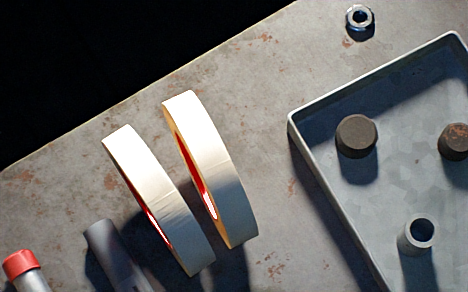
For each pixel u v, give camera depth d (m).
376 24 0.779
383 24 0.779
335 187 0.730
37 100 1.719
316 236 0.720
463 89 0.753
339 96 0.745
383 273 0.706
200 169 0.610
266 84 0.764
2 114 1.712
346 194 0.727
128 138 0.631
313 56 0.771
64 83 1.729
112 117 0.759
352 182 0.730
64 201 0.737
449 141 0.718
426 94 0.753
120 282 0.688
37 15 1.778
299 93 0.761
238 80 0.766
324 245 0.717
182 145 0.700
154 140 0.751
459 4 0.782
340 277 0.709
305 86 0.763
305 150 0.718
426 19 0.779
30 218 0.733
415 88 0.755
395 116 0.748
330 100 0.743
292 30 0.780
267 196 0.732
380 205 0.723
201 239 0.620
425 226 0.692
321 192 0.732
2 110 1.715
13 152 1.686
